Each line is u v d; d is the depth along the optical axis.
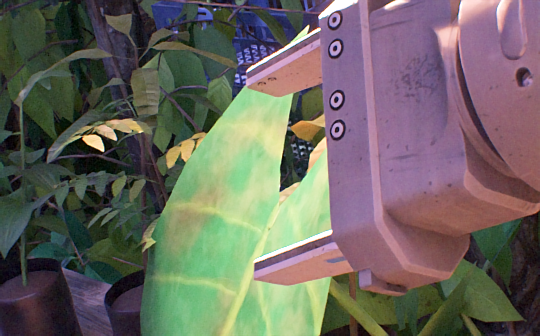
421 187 0.454
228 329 1.090
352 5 0.495
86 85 2.243
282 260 0.517
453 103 0.445
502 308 1.409
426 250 0.477
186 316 1.164
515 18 0.412
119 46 2.059
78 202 2.333
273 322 0.989
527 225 1.674
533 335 1.735
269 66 0.547
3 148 3.914
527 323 1.724
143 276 1.576
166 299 1.204
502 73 0.416
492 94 0.420
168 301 1.199
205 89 1.866
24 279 1.618
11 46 2.148
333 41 0.499
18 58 2.271
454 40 0.449
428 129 0.457
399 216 0.467
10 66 2.177
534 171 0.429
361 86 0.483
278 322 0.979
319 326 0.907
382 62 0.481
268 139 1.112
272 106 1.122
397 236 0.467
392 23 0.481
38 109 2.310
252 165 1.125
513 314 1.405
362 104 0.480
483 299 1.419
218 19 2.057
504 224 1.512
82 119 1.425
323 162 0.996
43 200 1.513
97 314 1.769
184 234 1.196
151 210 2.057
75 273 1.899
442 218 0.468
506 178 0.457
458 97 0.443
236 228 1.119
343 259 0.504
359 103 0.482
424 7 0.471
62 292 1.610
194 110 1.903
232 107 1.189
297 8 2.050
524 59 0.410
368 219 0.466
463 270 1.428
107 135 1.232
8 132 1.572
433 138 0.455
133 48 2.068
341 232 0.475
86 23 2.488
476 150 0.448
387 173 0.468
